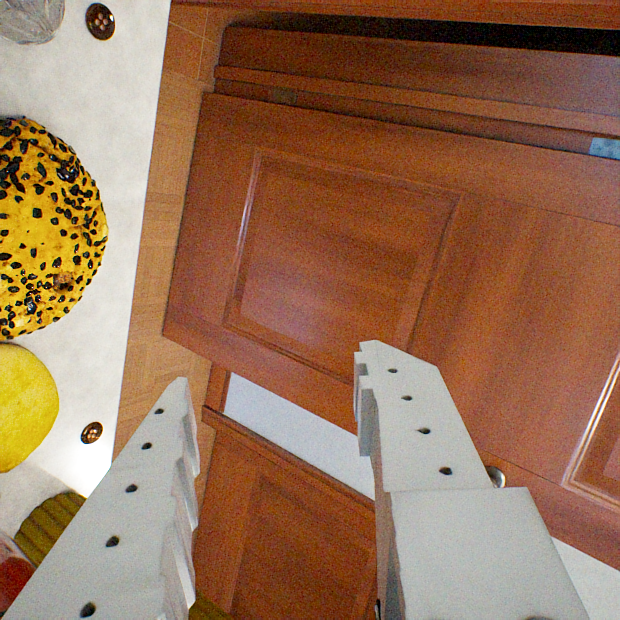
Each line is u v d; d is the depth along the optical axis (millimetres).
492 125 1049
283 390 1352
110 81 246
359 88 1183
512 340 1030
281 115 1270
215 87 1427
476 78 1054
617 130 924
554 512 1019
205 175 1424
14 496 282
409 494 63
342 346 1248
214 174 1406
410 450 84
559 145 988
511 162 998
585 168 932
